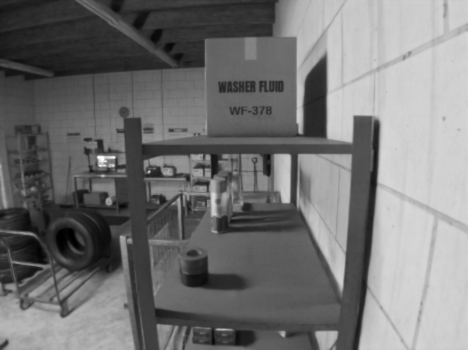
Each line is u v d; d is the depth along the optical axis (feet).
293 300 1.959
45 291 9.801
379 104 1.493
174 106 20.684
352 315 1.649
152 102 20.765
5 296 9.169
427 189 1.038
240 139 2.200
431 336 0.940
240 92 2.667
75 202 21.118
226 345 2.854
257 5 10.802
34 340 7.191
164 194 21.694
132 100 20.847
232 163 20.951
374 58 1.536
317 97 3.155
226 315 1.802
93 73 19.729
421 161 1.084
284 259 2.613
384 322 1.356
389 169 1.381
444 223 0.922
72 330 7.834
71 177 22.136
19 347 6.822
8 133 18.870
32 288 8.680
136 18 11.217
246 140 2.018
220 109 2.702
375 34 1.502
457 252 0.842
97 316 8.625
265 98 2.659
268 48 2.592
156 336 1.777
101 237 10.659
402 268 1.213
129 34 11.041
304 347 2.803
